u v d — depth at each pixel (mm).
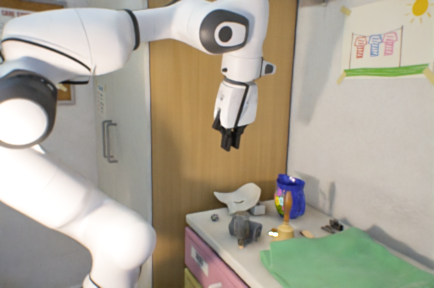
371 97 1127
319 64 1309
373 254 980
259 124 1403
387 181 1101
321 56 1298
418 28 986
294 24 1385
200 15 739
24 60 590
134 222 743
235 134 945
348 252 985
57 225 716
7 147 572
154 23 788
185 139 1278
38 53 592
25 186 647
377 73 1101
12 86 553
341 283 877
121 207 801
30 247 2108
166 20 805
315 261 963
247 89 856
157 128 1225
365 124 1153
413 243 1047
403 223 1068
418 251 1037
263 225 1207
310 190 1400
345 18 1193
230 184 1397
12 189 642
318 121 1333
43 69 603
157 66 1186
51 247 2157
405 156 1044
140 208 1346
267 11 797
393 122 1068
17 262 2095
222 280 1035
